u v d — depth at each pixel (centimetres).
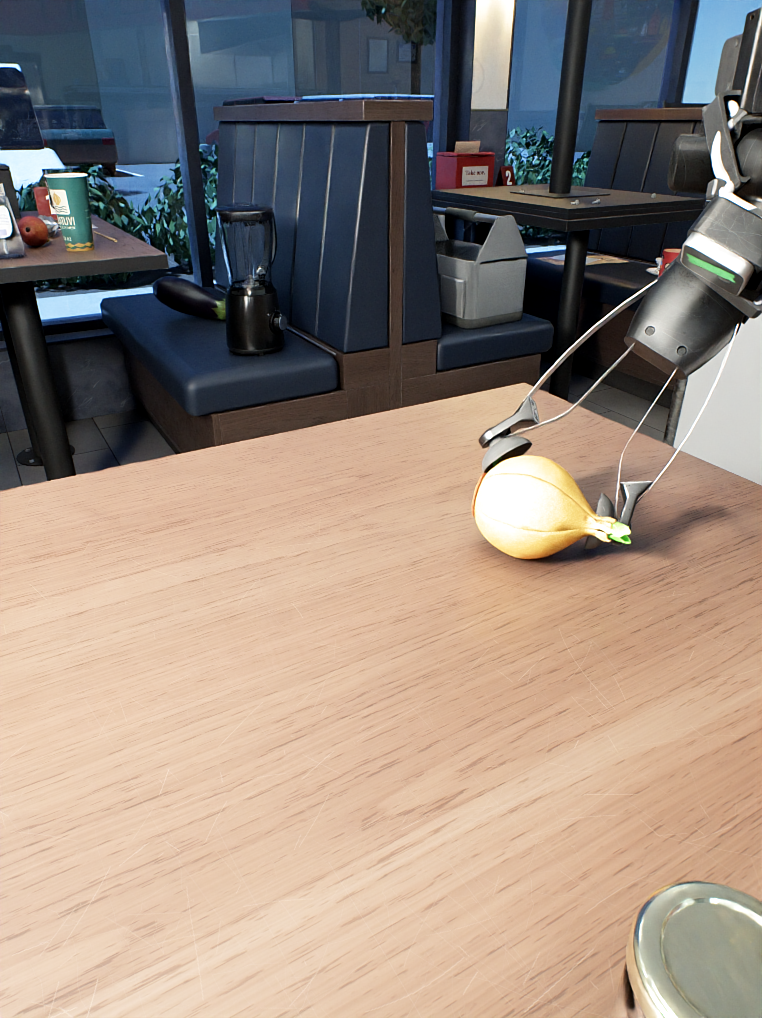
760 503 56.6
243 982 25.2
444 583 46.9
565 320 264.0
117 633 42.4
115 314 241.4
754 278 42.3
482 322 220.5
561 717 36.4
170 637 42.0
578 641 41.7
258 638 41.9
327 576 47.6
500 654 40.7
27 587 46.5
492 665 39.8
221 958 25.9
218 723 36.0
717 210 41.0
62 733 35.5
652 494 58.0
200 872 28.9
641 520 54.2
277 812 31.4
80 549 50.7
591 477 60.7
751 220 40.4
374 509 55.8
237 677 39.0
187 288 227.3
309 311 210.0
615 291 286.0
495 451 49.5
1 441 259.6
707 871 28.9
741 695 37.7
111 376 277.5
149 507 56.1
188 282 228.9
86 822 31.0
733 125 47.3
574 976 25.4
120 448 253.9
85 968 25.6
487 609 44.4
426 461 63.6
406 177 182.7
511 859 29.4
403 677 39.0
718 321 47.1
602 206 220.0
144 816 31.2
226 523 53.9
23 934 26.7
